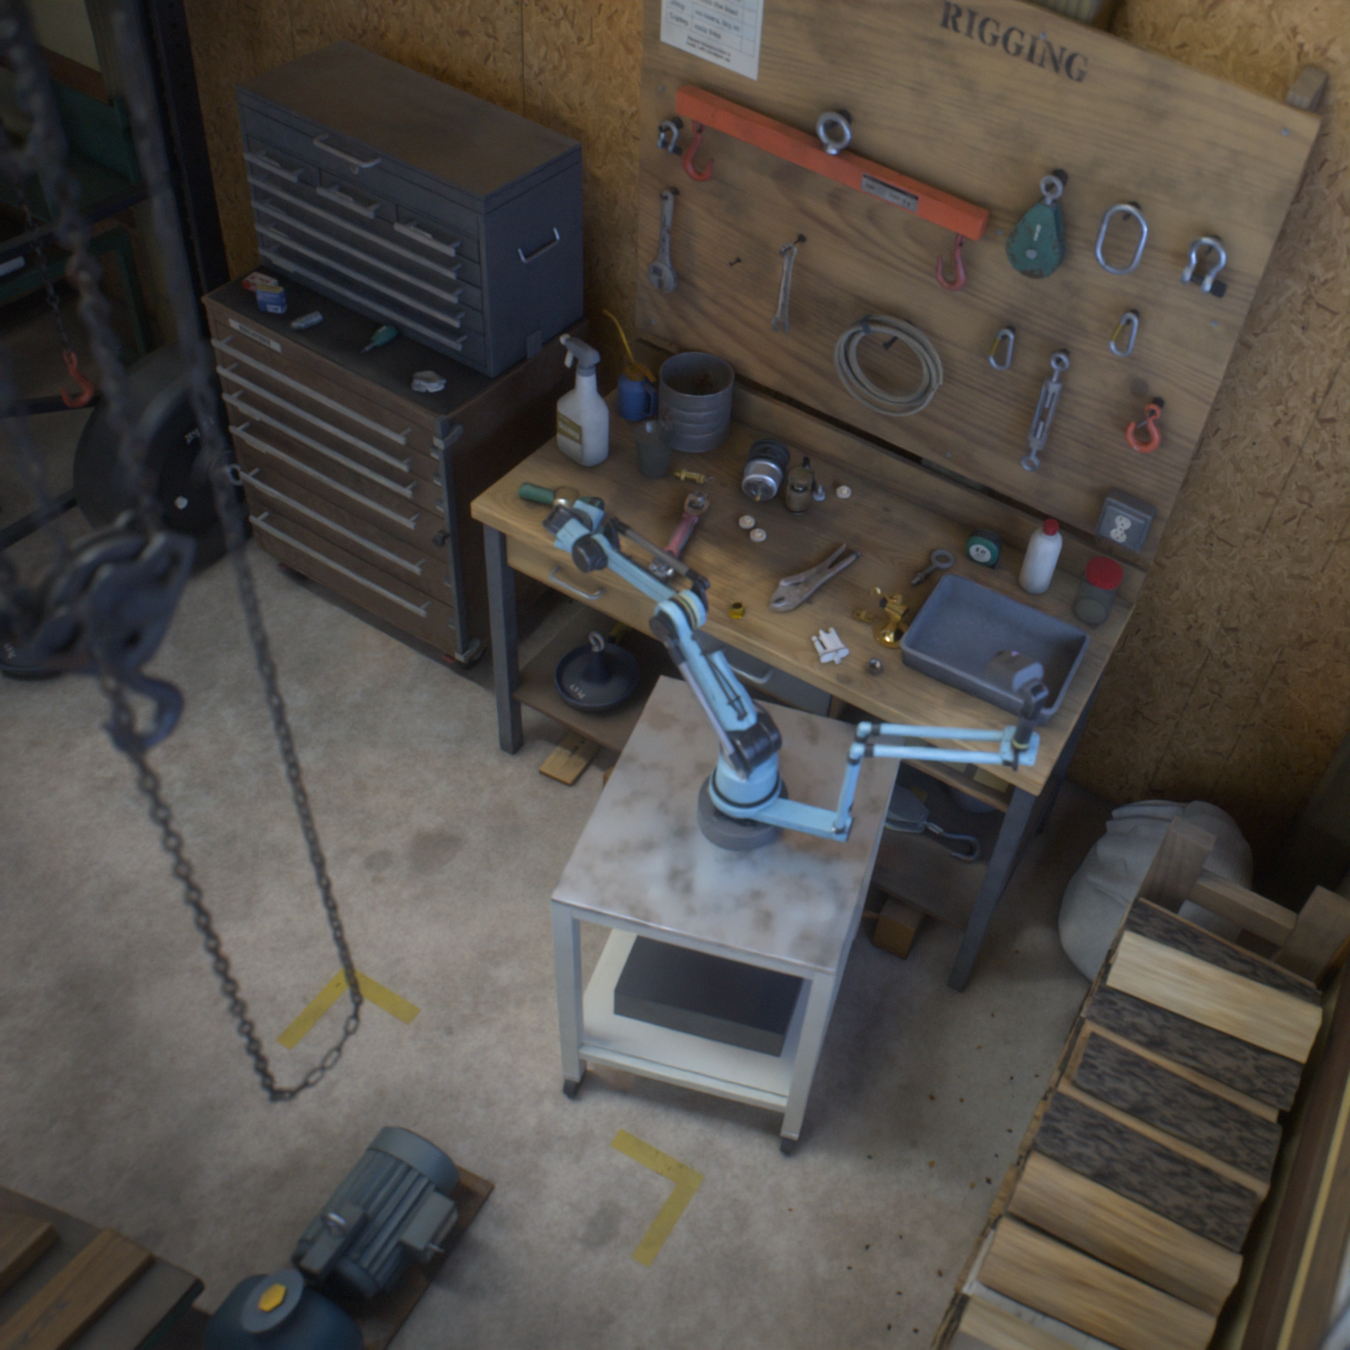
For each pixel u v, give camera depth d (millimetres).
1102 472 2705
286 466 3058
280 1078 2510
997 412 2725
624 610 2724
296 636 3300
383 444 2856
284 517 3186
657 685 2527
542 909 2921
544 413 3075
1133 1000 2395
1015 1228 2071
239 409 3009
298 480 3070
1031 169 2388
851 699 2539
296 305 2877
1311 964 2575
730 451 2951
